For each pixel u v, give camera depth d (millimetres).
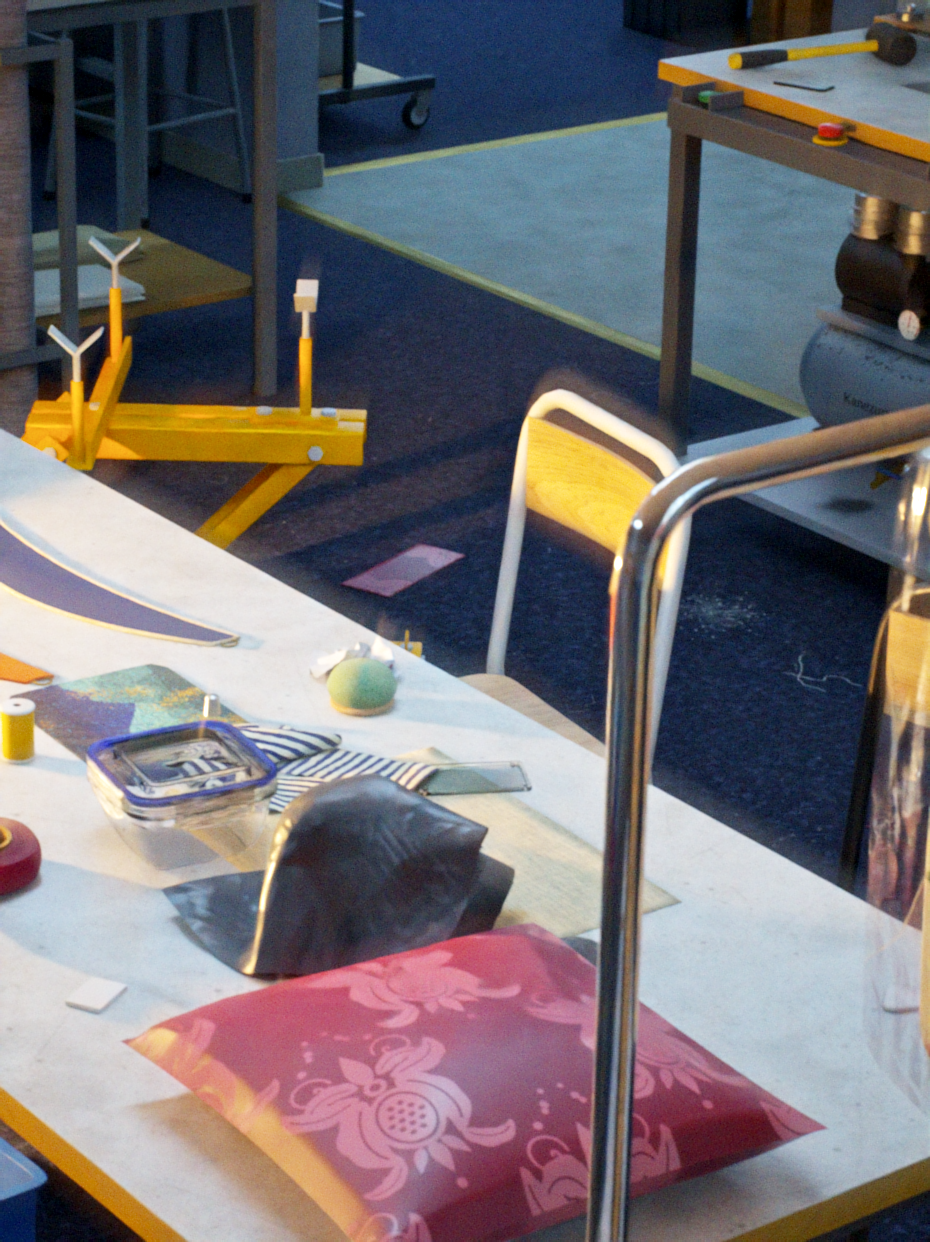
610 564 6039
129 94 7019
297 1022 2707
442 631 5740
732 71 5769
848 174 5409
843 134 5467
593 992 2776
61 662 3598
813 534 6196
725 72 5761
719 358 7130
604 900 1988
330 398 6840
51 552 3888
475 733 3454
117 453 5235
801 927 3079
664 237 7955
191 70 8310
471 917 3034
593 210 8155
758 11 9666
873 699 3788
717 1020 2919
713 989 2969
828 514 5834
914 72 5790
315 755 3388
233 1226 2607
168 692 3525
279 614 3732
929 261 5854
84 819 3252
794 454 1949
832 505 5873
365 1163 2550
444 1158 2538
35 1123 2755
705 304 7478
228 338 7184
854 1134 2751
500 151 8642
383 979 2775
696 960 3017
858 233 5943
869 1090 2815
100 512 4009
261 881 3115
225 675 3576
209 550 3904
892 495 5926
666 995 2957
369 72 8857
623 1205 2063
